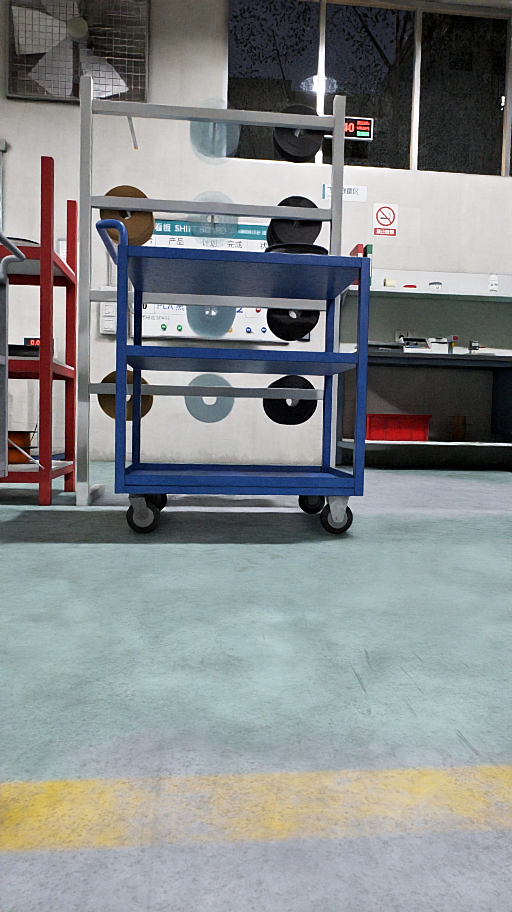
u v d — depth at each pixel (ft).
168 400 16.261
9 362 7.627
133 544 5.467
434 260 16.790
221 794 1.829
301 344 16.539
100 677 2.637
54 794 1.810
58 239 15.756
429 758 2.054
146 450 16.265
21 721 2.240
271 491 6.009
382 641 3.156
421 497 9.593
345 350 16.585
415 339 15.646
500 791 1.876
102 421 16.118
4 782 1.864
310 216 7.918
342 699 2.480
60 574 4.359
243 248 16.205
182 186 16.039
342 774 1.948
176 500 8.554
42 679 2.604
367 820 1.724
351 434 16.789
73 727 2.205
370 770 1.974
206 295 7.835
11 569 4.470
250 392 7.948
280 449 16.616
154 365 6.736
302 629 3.312
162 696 2.469
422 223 16.709
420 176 16.644
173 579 4.293
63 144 15.699
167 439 16.306
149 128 15.889
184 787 1.860
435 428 17.015
